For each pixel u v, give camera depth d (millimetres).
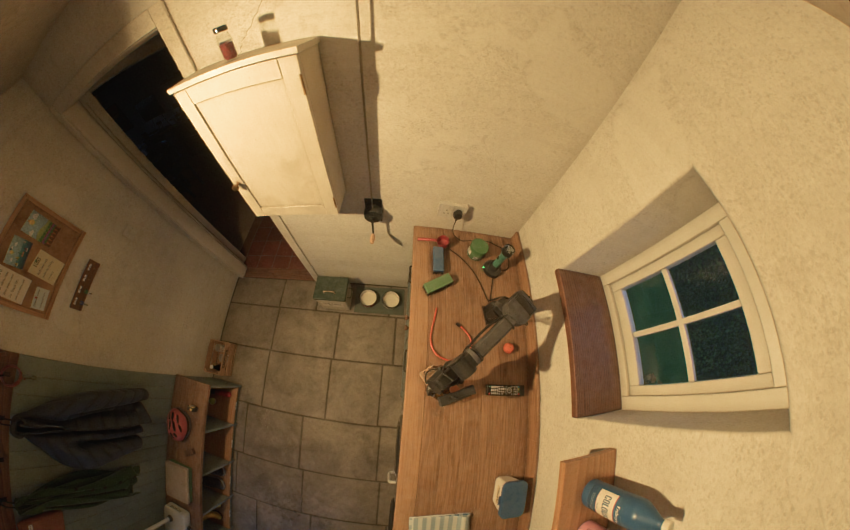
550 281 811
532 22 244
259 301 1944
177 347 1272
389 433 1572
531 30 264
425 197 956
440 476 738
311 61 363
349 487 1402
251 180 682
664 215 346
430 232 1144
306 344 1812
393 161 777
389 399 1669
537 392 791
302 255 1544
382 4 267
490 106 507
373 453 1512
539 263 895
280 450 1485
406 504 694
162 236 1063
